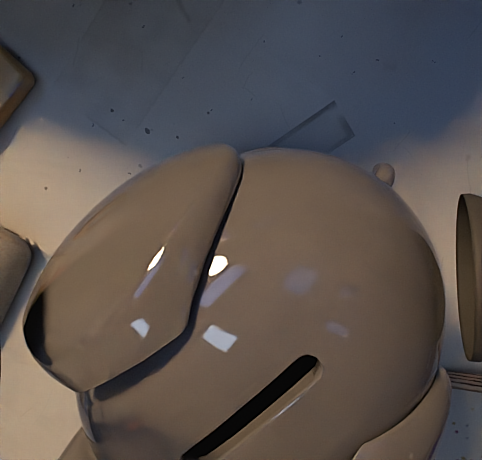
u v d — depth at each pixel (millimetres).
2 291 187
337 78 176
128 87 179
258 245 79
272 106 179
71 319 80
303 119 179
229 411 78
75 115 182
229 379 77
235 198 87
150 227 80
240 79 177
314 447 80
